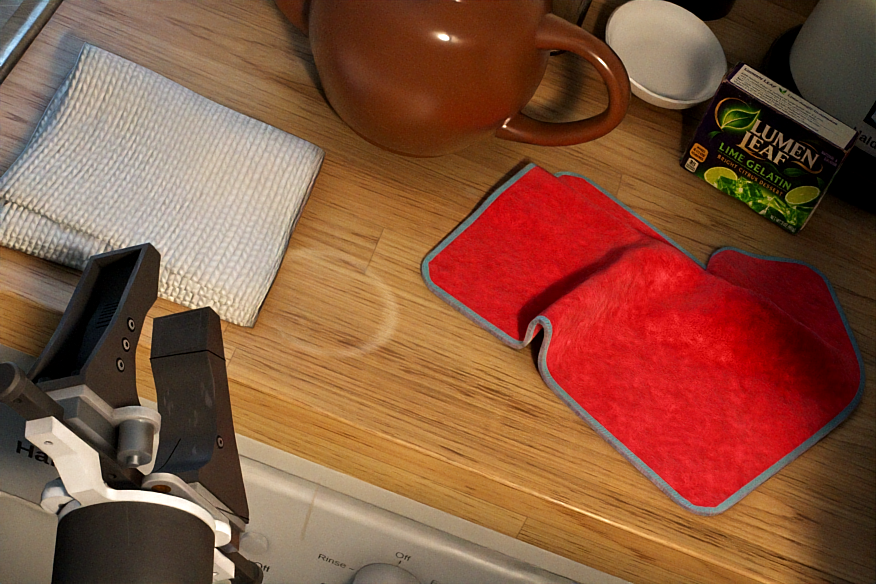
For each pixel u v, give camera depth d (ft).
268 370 2.831
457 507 2.898
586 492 2.865
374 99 3.094
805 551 2.926
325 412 2.810
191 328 2.218
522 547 3.036
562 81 3.587
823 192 3.392
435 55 3.019
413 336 2.980
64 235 2.849
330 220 3.107
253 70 3.314
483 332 3.037
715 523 2.906
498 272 3.135
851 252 3.502
